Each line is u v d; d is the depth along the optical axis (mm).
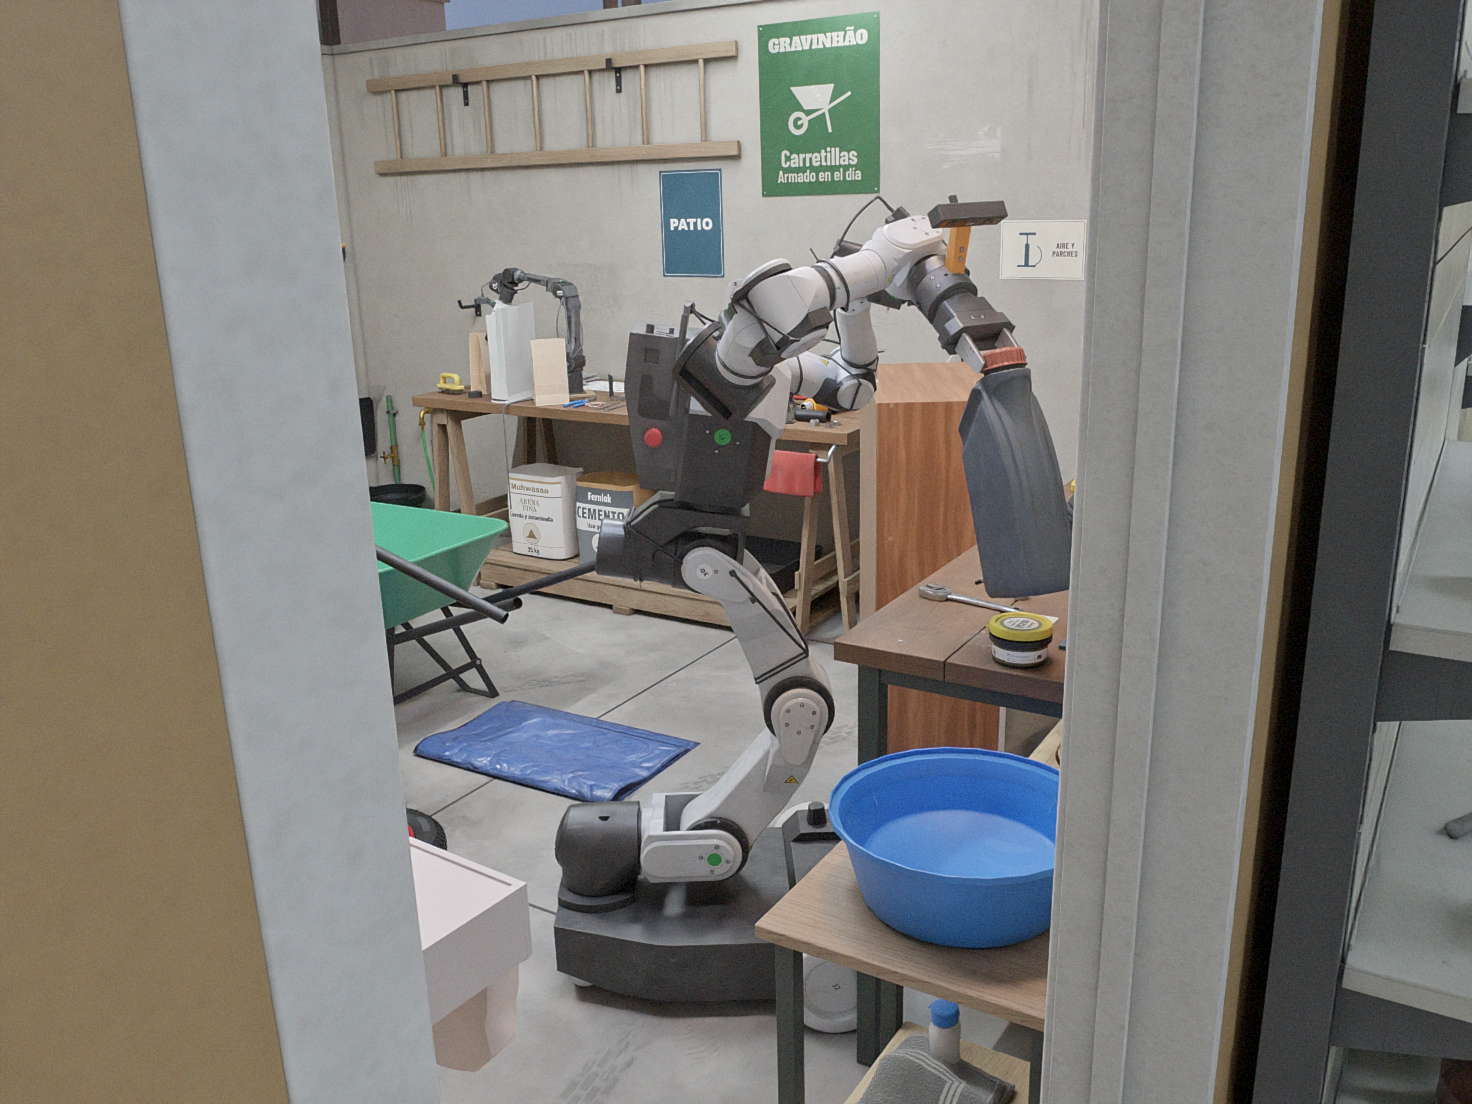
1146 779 1076
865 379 2539
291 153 163
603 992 2526
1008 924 1596
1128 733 1070
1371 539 1047
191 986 166
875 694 2067
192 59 149
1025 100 4139
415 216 5739
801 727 2400
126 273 146
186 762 161
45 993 148
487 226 5524
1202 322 962
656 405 2217
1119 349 1002
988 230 4321
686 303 2391
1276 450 958
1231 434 972
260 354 163
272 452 167
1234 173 923
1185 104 917
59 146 137
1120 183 968
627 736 3694
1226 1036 1184
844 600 4251
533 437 5625
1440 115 942
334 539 178
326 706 181
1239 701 1023
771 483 4168
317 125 166
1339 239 1134
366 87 5640
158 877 160
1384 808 1449
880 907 1667
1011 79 4145
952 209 1775
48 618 143
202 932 167
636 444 2236
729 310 1853
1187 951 1106
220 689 165
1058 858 1158
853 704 3904
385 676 190
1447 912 1251
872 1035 2261
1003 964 1593
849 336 2495
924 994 2490
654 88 4886
